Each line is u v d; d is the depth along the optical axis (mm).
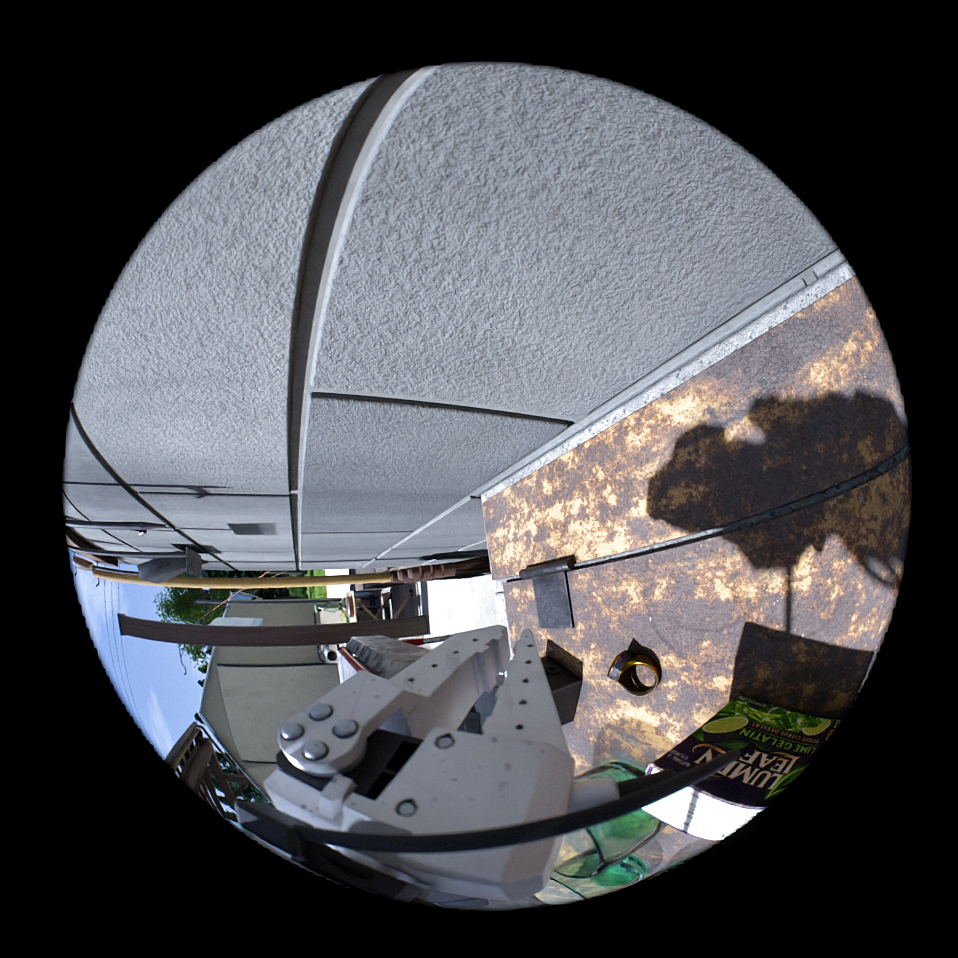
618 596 210
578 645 238
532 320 156
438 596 2106
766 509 134
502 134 69
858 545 89
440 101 54
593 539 233
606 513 224
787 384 122
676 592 175
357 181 81
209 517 375
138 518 333
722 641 147
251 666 2828
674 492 180
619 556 218
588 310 152
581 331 167
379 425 234
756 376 136
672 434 182
